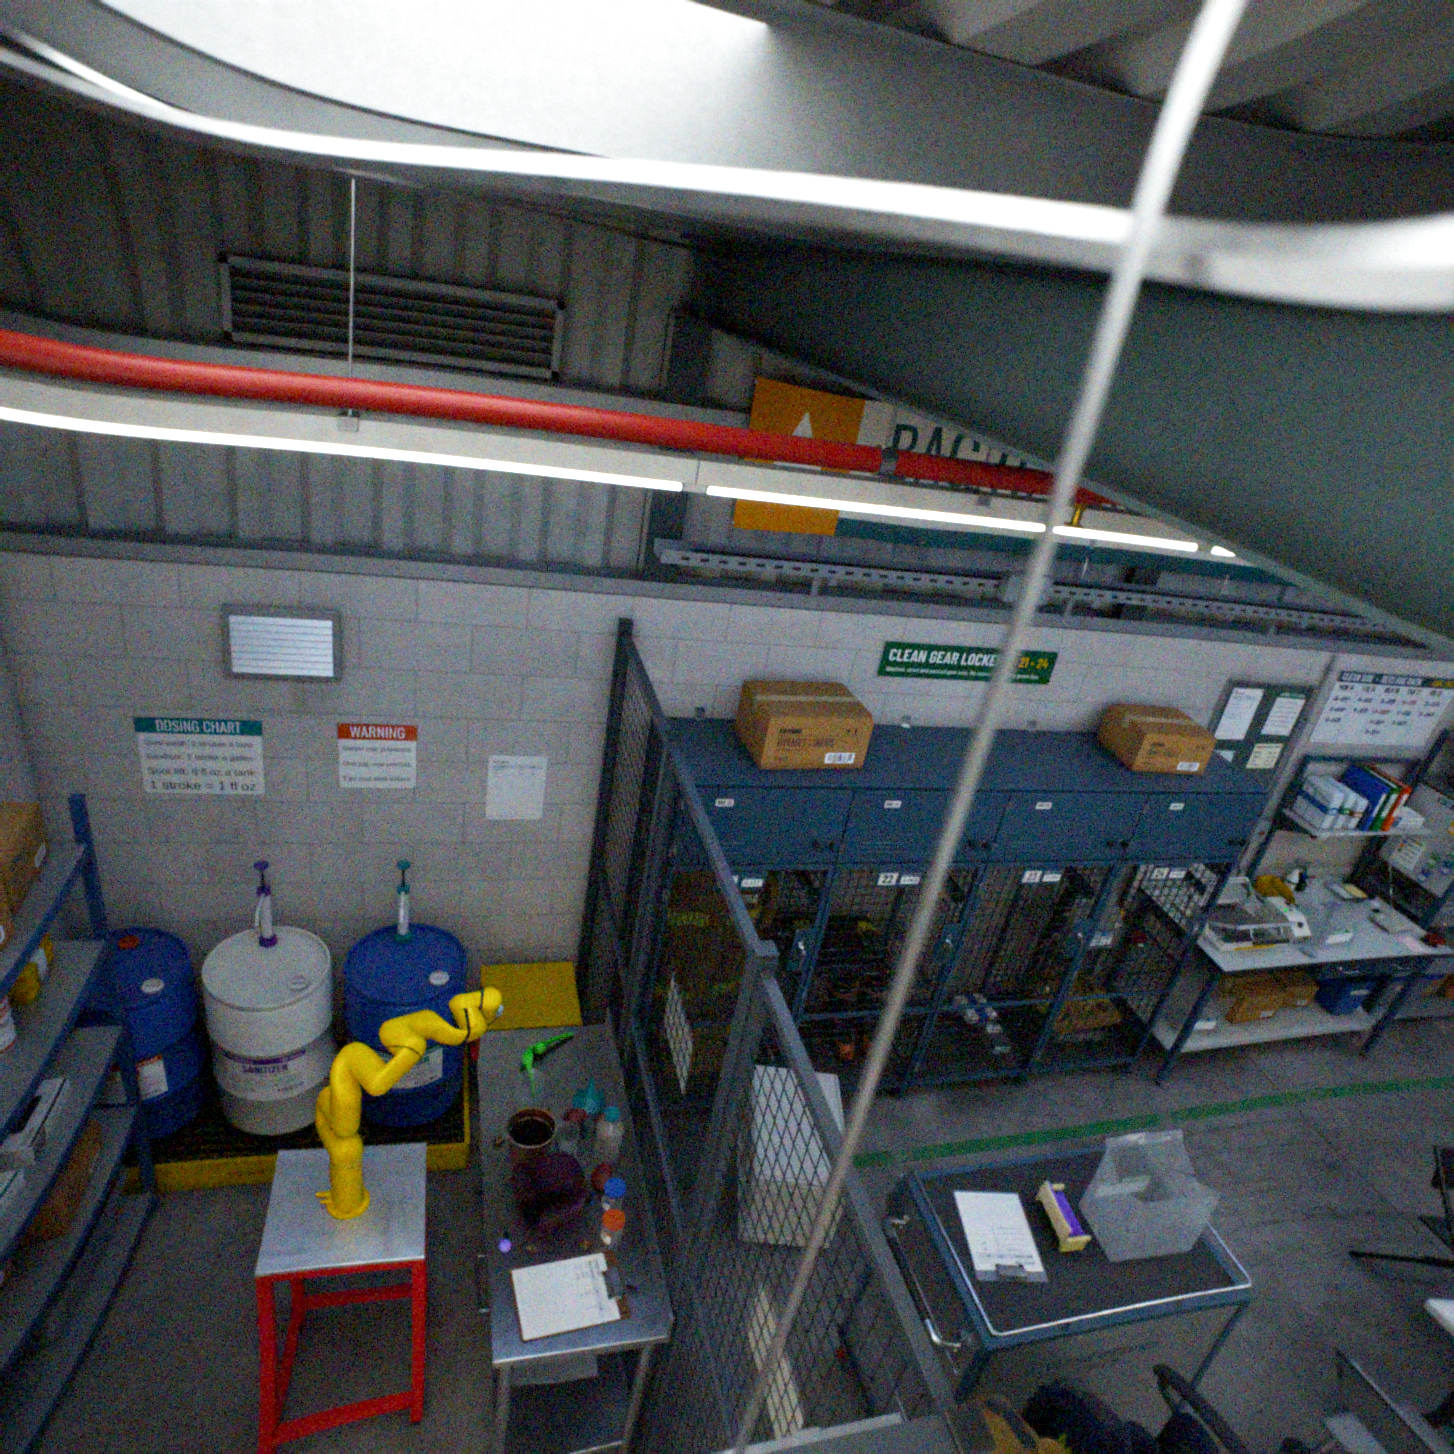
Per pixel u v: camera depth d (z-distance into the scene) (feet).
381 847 12.895
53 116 8.961
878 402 11.537
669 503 11.690
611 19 3.171
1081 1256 9.248
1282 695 15.883
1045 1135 15.349
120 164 9.054
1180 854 14.351
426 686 11.937
